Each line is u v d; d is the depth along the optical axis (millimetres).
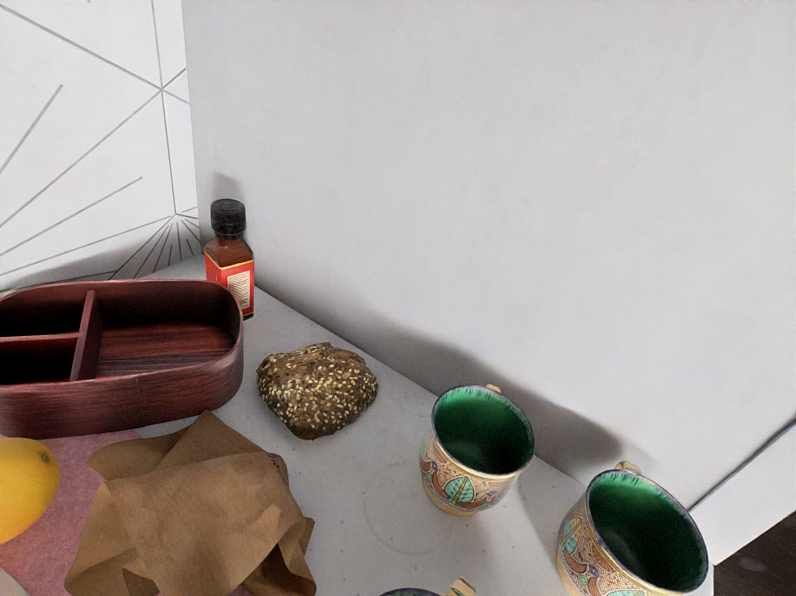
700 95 271
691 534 339
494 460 418
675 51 268
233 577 283
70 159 414
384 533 370
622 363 371
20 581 299
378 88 371
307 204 468
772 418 332
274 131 447
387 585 342
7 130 365
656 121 287
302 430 407
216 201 441
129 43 411
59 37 367
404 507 390
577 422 420
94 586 303
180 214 546
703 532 400
